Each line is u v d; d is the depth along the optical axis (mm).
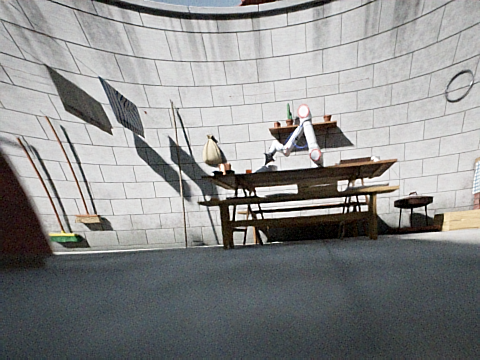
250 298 490
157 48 3662
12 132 3972
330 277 658
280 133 3679
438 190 3641
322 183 2310
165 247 4073
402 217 3733
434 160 3587
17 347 356
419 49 3439
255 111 3662
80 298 611
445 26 3405
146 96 3757
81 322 425
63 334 385
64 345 335
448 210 3672
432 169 3606
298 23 3488
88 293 664
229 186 3139
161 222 4015
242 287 604
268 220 2506
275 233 3905
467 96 3470
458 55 3427
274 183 3194
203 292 578
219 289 599
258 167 3774
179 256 1866
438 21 3403
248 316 381
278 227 3681
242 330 326
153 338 324
